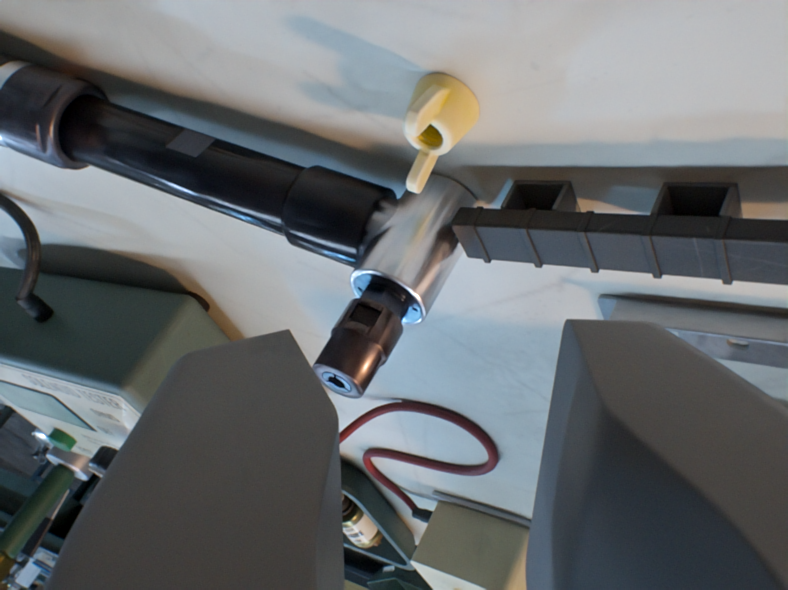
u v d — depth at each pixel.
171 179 0.296
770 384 0.281
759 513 0.078
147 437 0.091
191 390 0.100
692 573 0.085
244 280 0.413
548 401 0.363
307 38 0.252
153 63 0.301
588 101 0.221
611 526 0.098
